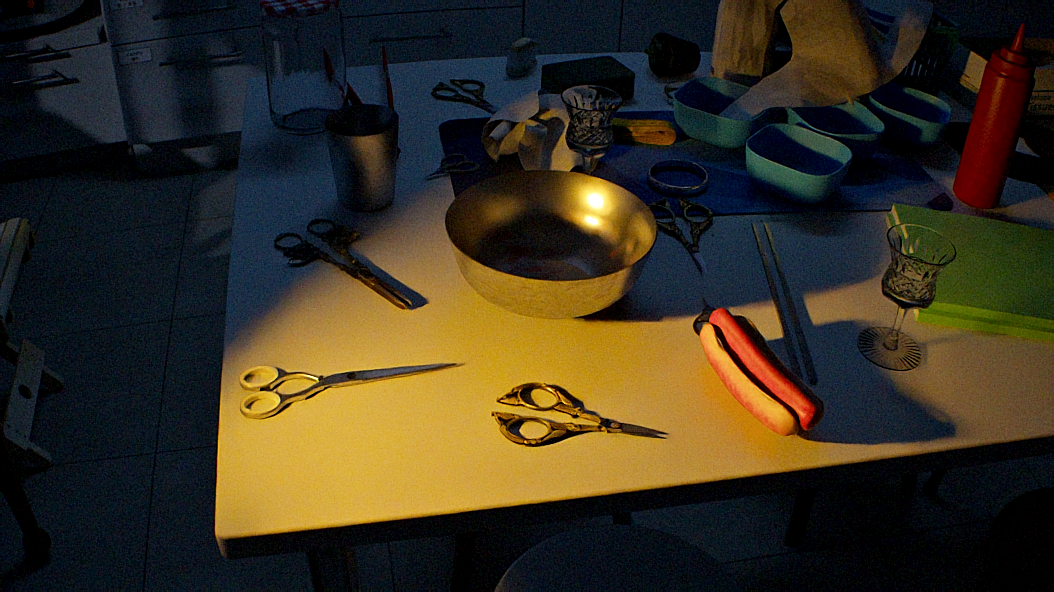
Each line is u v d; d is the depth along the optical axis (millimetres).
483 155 1005
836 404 744
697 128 1016
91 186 2437
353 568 773
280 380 746
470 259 747
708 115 996
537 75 1165
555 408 728
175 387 1865
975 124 932
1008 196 1006
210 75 2260
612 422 716
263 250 878
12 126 2338
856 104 1045
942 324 823
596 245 854
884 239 920
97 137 2422
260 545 650
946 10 2440
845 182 994
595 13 2330
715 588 984
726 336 746
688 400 743
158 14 2120
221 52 2224
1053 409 748
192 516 1632
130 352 1940
